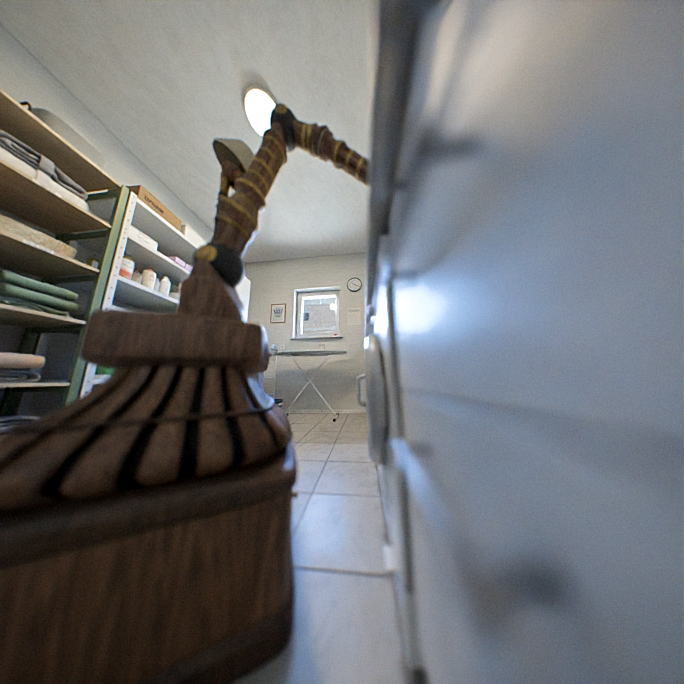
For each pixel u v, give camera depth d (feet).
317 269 9.787
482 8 0.304
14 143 2.827
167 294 4.870
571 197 0.185
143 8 3.278
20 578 0.761
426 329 0.616
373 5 0.588
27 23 3.395
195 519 0.997
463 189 0.373
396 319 1.142
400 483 1.078
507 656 0.296
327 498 2.343
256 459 1.223
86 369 3.338
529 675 0.255
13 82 3.504
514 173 0.251
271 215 7.418
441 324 0.498
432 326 0.563
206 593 0.963
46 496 0.869
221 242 1.887
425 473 0.679
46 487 0.870
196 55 3.758
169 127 4.810
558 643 0.214
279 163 2.338
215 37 3.566
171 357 1.348
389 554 1.237
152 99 4.330
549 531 0.220
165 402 1.269
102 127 4.716
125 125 4.758
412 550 0.928
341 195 6.664
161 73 3.969
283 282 9.859
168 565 0.928
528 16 0.224
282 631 1.037
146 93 4.239
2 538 0.747
